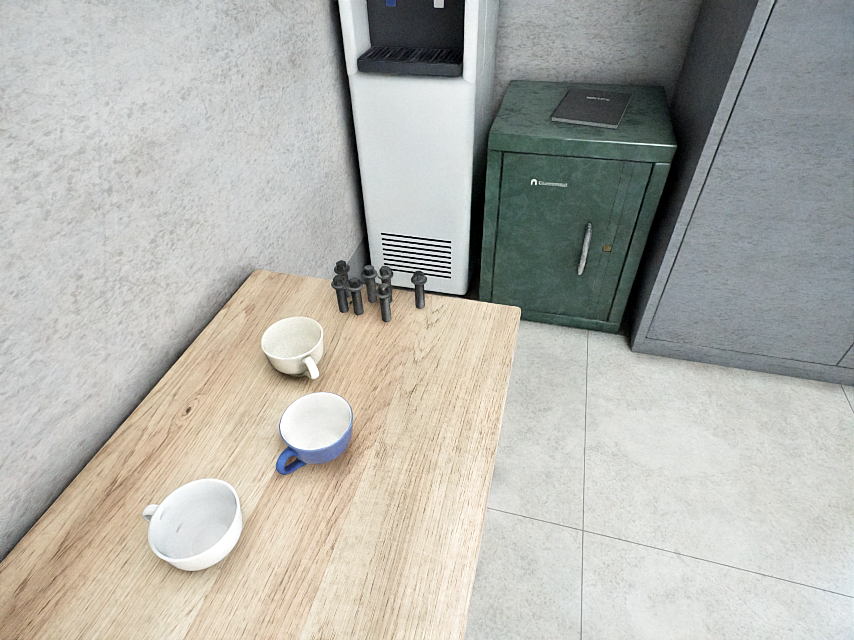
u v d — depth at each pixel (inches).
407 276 61.47
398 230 57.35
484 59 48.06
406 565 21.50
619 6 50.33
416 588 20.83
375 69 45.89
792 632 35.16
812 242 42.08
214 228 33.64
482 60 47.09
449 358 30.34
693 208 42.60
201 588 21.09
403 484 24.26
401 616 20.09
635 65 53.20
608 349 55.04
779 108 36.54
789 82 35.43
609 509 41.63
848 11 32.42
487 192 49.32
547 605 36.47
